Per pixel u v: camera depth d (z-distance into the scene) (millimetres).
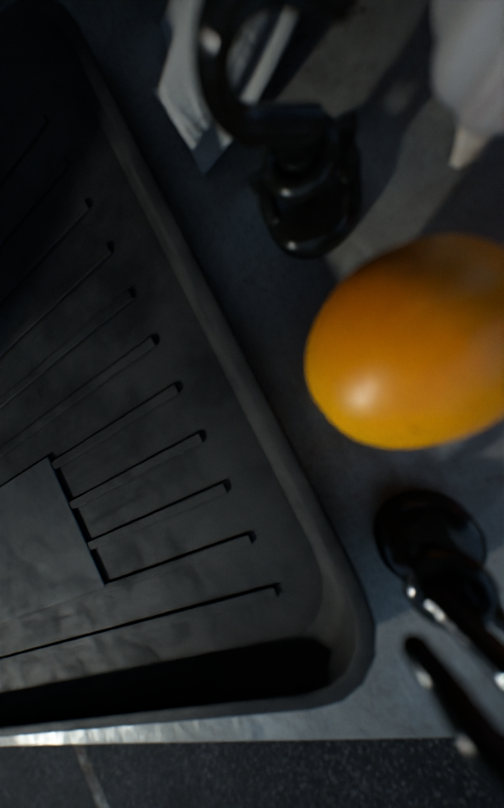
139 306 156
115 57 151
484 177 106
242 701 139
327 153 89
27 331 185
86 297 167
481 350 58
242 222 137
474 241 65
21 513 203
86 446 177
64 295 171
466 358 59
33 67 159
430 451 120
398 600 131
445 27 60
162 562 168
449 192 110
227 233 140
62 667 209
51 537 195
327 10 60
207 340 144
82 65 133
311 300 130
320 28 118
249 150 133
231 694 145
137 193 148
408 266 65
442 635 126
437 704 61
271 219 119
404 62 110
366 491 131
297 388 136
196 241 146
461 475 118
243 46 101
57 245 170
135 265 154
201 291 124
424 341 60
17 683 230
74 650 203
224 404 144
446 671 64
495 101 58
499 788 51
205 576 159
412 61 109
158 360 155
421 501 115
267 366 140
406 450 123
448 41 59
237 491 147
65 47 146
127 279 156
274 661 146
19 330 186
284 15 101
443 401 64
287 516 139
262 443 139
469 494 117
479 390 62
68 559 192
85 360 172
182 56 102
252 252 137
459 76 61
